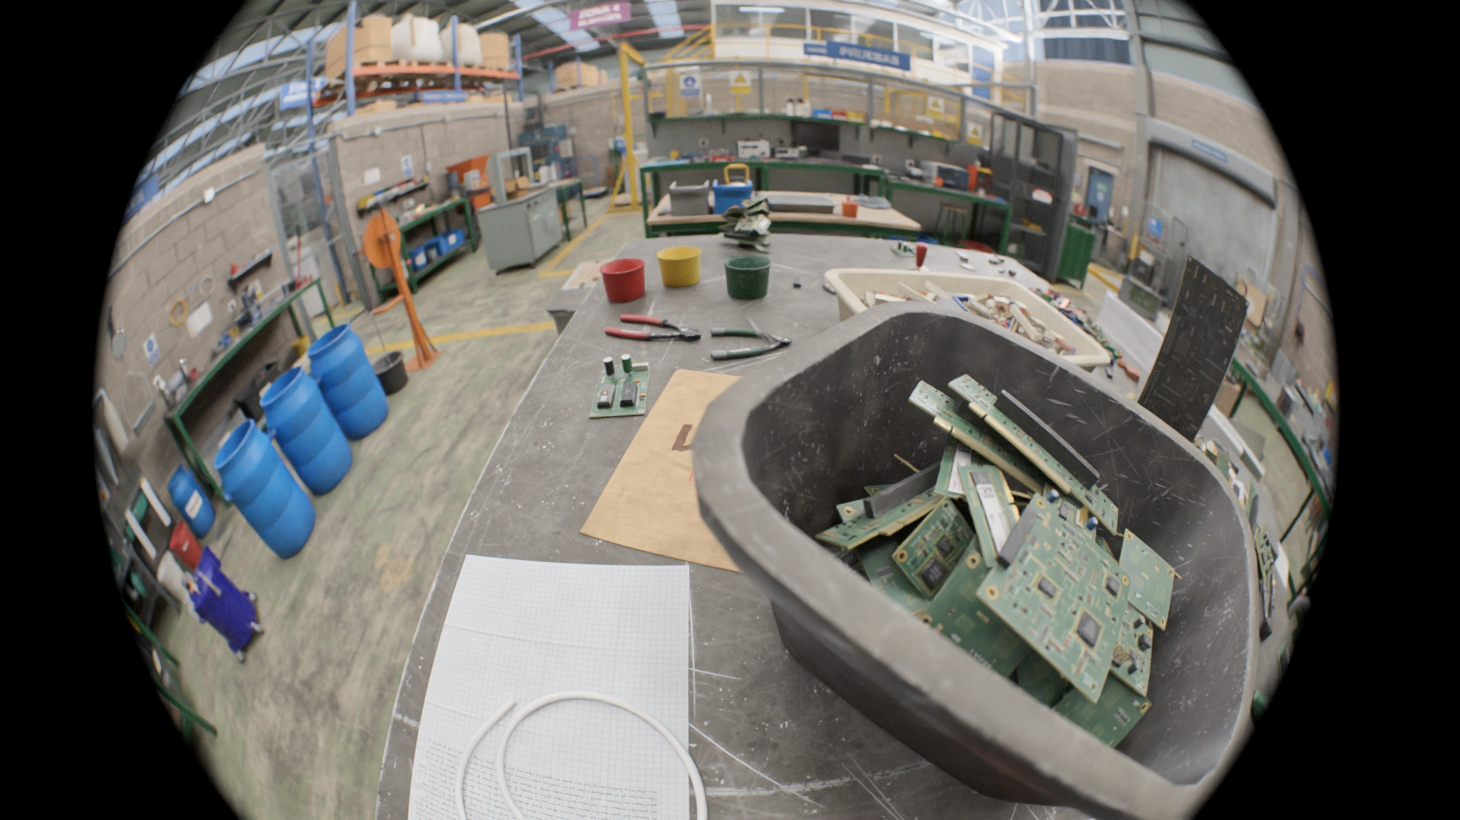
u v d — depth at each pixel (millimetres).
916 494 229
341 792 409
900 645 101
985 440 214
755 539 136
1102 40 2587
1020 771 62
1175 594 128
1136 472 179
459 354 2497
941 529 194
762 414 201
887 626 107
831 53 2892
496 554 324
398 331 3007
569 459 419
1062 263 3416
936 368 292
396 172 3579
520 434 453
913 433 322
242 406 1598
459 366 2364
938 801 148
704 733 213
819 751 196
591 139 7219
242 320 1577
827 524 310
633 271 697
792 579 123
